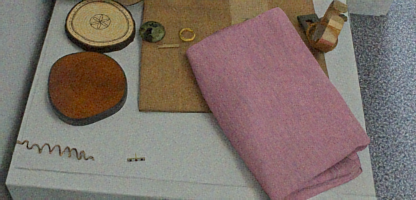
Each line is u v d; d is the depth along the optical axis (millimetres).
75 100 551
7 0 508
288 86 562
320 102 560
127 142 541
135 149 537
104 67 579
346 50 641
